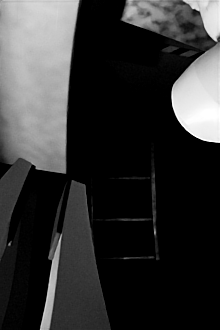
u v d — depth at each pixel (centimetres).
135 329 203.3
